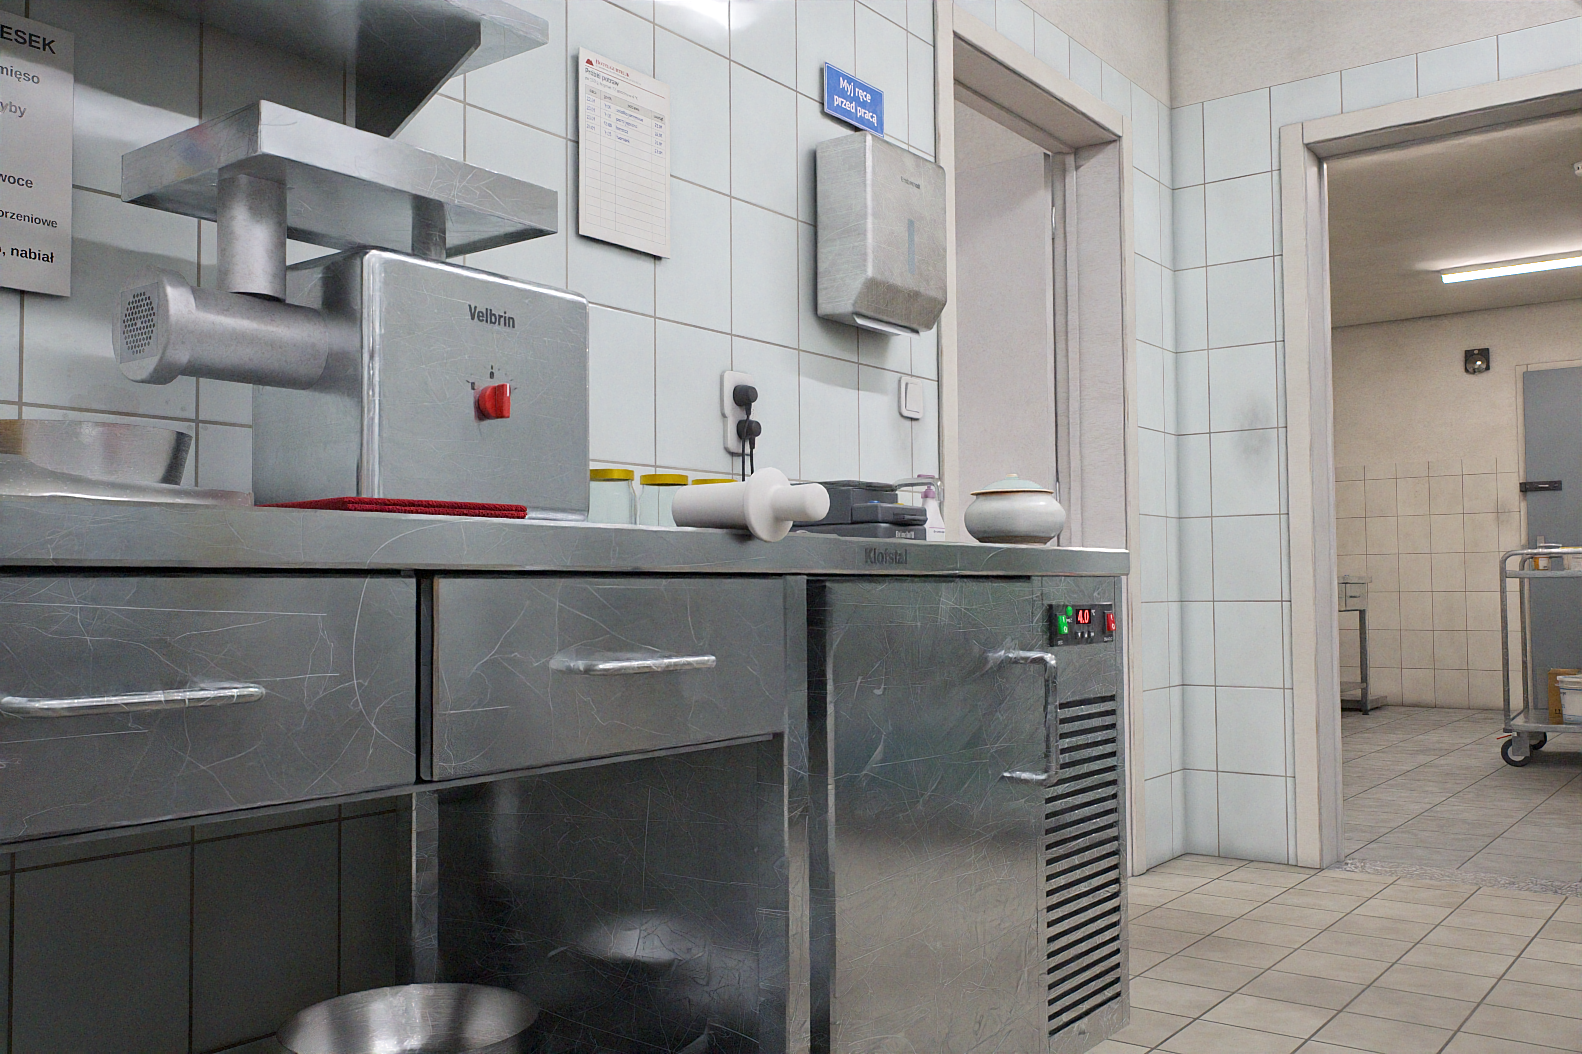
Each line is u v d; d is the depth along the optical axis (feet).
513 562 3.505
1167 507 13.246
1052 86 11.425
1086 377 12.694
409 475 4.604
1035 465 12.828
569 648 3.749
